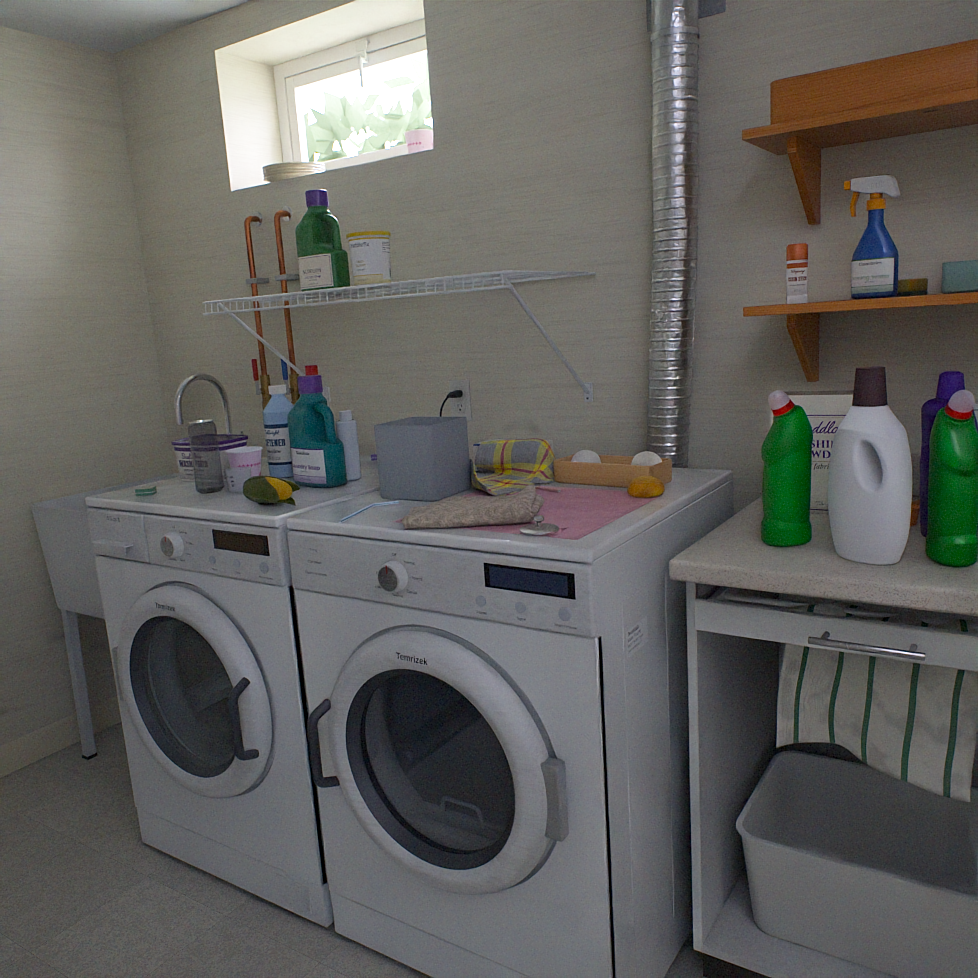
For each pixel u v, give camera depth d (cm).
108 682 304.9
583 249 211.9
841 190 177.4
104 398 297.7
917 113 148.6
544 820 145.7
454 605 151.1
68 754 286.9
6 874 223.3
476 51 217.4
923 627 131.6
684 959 178.7
